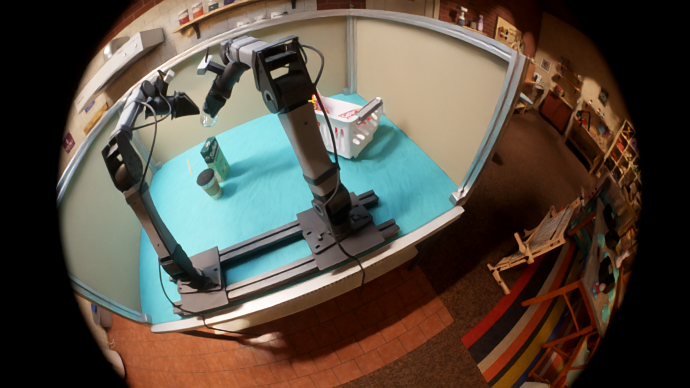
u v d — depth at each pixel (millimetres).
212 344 940
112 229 369
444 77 563
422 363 928
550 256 1242
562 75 2007
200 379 711
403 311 1167
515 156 2099
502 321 1006
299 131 372
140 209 283
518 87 319
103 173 347
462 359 895
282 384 838
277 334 1066
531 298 959
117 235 396
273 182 749
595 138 1699
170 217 648
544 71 2539
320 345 1038
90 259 186
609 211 553
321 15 717
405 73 726
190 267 405
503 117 399
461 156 653
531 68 2021
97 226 271
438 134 720
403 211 666
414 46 601
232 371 837
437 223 638
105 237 310
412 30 559
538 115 3161
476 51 396
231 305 472
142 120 610
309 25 767
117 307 230
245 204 689
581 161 2250
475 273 1280
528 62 262
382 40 734
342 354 1002
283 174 772
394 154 831
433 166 790
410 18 499
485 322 1035
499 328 978
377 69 881
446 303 1172
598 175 1856
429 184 734
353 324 1128
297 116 354
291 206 683
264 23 641
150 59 690
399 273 1330
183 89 677
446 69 536
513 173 1905
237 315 458
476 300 1152
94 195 276
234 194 718
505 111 384
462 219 1570
